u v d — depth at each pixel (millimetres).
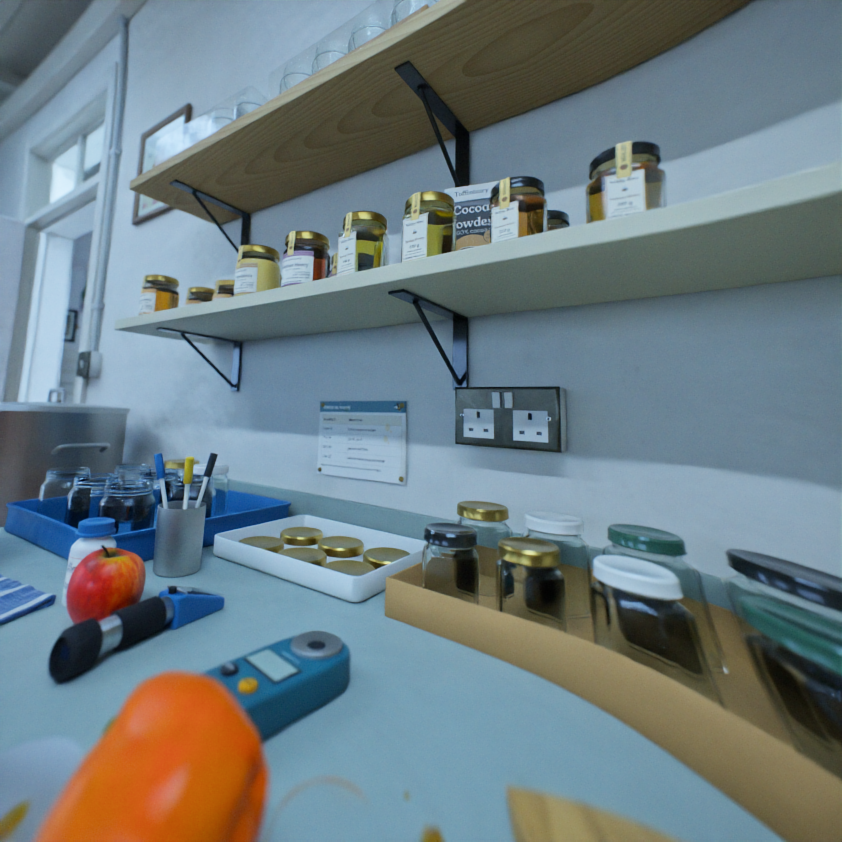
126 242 1533
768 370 519
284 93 728
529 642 405
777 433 511
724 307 545
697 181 578
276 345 1018
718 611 496
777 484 508
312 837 264
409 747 312
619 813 305
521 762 314
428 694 364
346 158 870
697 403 547
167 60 1512
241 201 1065
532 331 676
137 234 1492
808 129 541
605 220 415
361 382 857
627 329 601
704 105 589
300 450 932
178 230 1338
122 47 1692
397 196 861
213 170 934
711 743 343
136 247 1484
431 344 776
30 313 2182
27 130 2331
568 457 624
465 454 714
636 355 591
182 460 1006
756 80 571
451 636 450
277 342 1017
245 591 554
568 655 386
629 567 410
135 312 1433
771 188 355
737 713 410
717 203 369
